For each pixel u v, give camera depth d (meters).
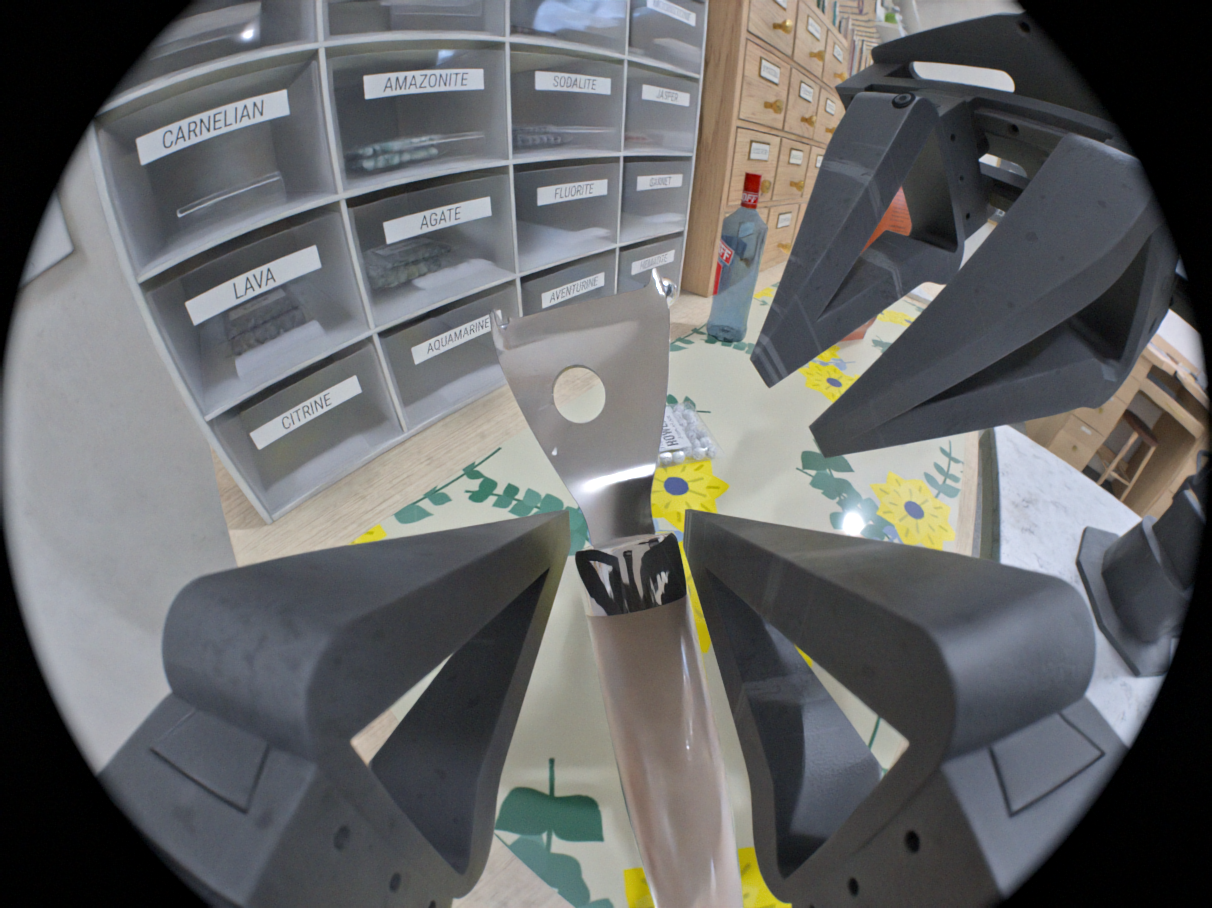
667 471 0.253
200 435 0.269
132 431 0.212
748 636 0.064
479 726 0.051
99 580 0.205
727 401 0.308
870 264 0.086
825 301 0.081
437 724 0.051
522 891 0.095
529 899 0.093
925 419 0.062
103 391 0.180
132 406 0.206
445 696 0.055
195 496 0.282
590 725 0.146
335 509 0.221
